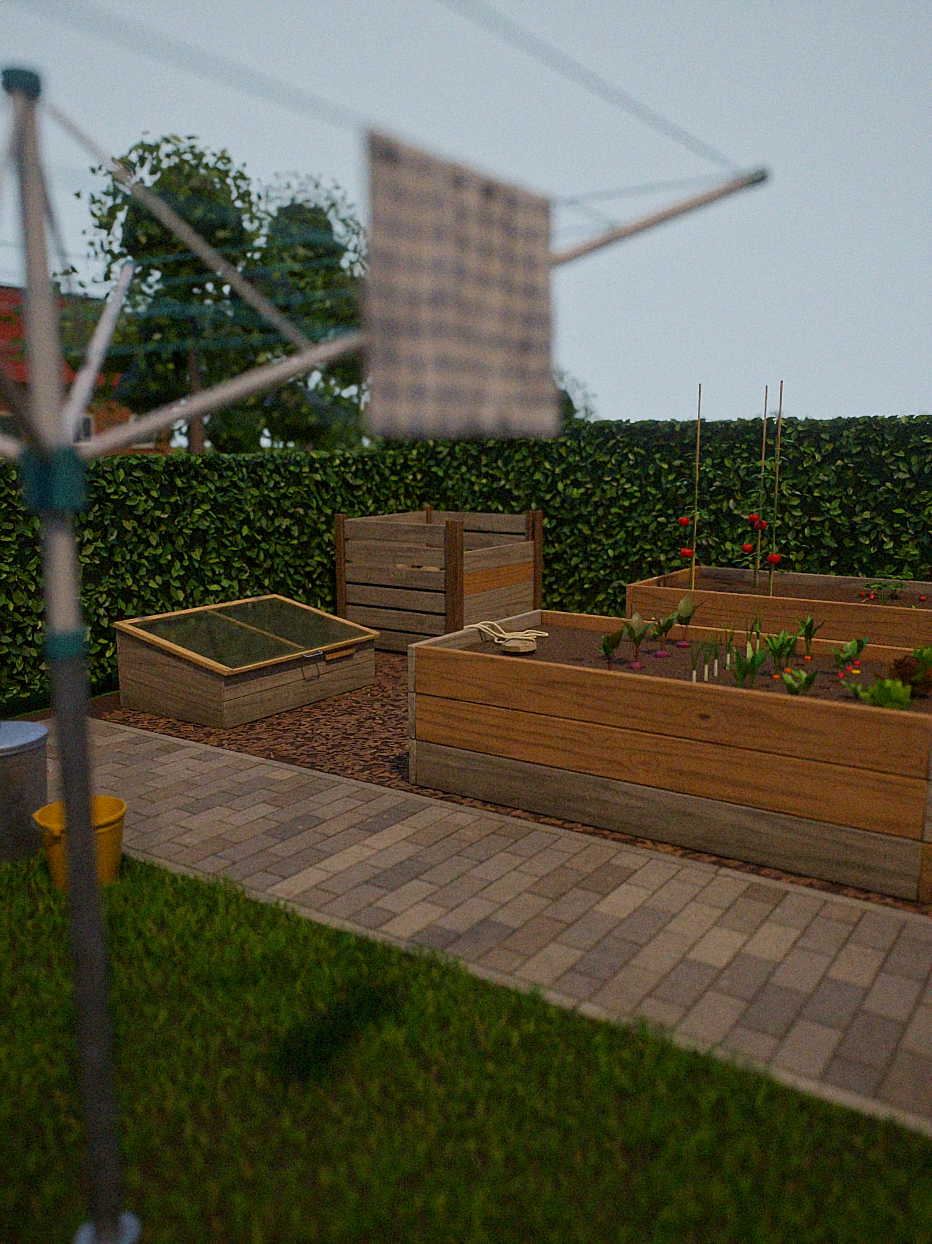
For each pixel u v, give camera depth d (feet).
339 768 13.837
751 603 16.844
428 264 3.845
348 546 21.438
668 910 9.681
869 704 10.301
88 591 17.342
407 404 3.864
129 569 17.970
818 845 10.294
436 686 12.706
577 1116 6.764
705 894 10.018
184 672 15.991
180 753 14.521
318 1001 8.119
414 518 23.541
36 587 16.502
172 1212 5.949
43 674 16.793
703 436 20.673
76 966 5.289
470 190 4.030
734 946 8.998
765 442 19.997
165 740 15.174
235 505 19.869
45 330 4.735
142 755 14.437
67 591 4.958
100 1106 5.433
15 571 16.097
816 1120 6.692
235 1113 6.700
